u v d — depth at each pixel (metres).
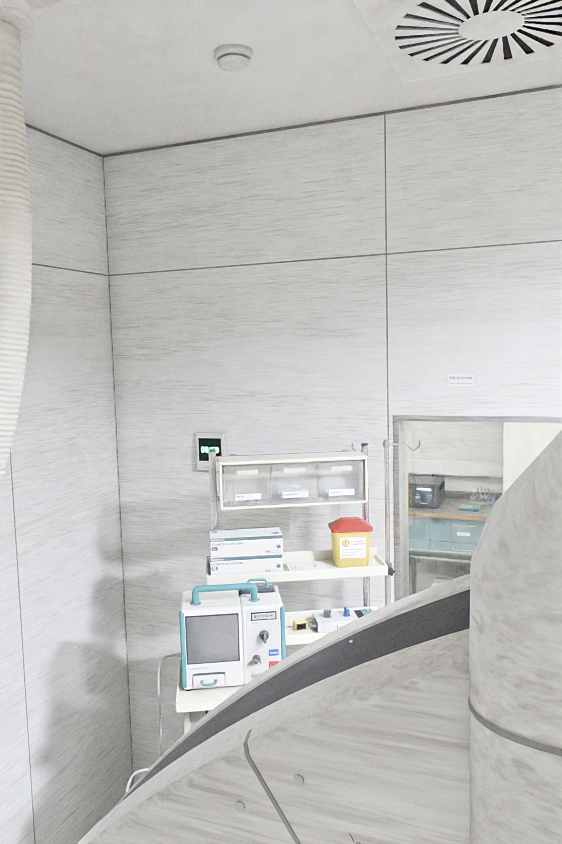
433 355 2.572
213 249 2.859
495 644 0.376
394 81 2.268
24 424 2.590
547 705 0.358
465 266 2.499
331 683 0.486
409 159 2.534
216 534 2.366
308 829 0.460
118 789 3.178
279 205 2.735
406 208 2.555
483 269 2.477
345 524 2.382
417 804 0.430
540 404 2.451
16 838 2.578
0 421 1.387
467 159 2.460
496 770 0.382
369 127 2.576
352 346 2.682
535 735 0.363
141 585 3.157
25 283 1.386
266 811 0.470
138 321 3.025
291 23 1.849
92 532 2.976
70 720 2.857
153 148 2.917
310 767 0.455
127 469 3.122
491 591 0.376
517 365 2.467
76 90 2.275
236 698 0.649
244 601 2.151
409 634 0.514
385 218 2.589
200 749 0.530
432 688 0.419
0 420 1.388
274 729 0.468
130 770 3.265
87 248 2.921
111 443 3.094
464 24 1.863
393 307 2.609
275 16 1.808
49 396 2.715
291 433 2.812
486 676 0.384
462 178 2.473
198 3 1.731
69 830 2.860
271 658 2.129
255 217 2.777
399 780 0.433
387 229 2.588
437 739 0.421
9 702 2.536
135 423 3.082
